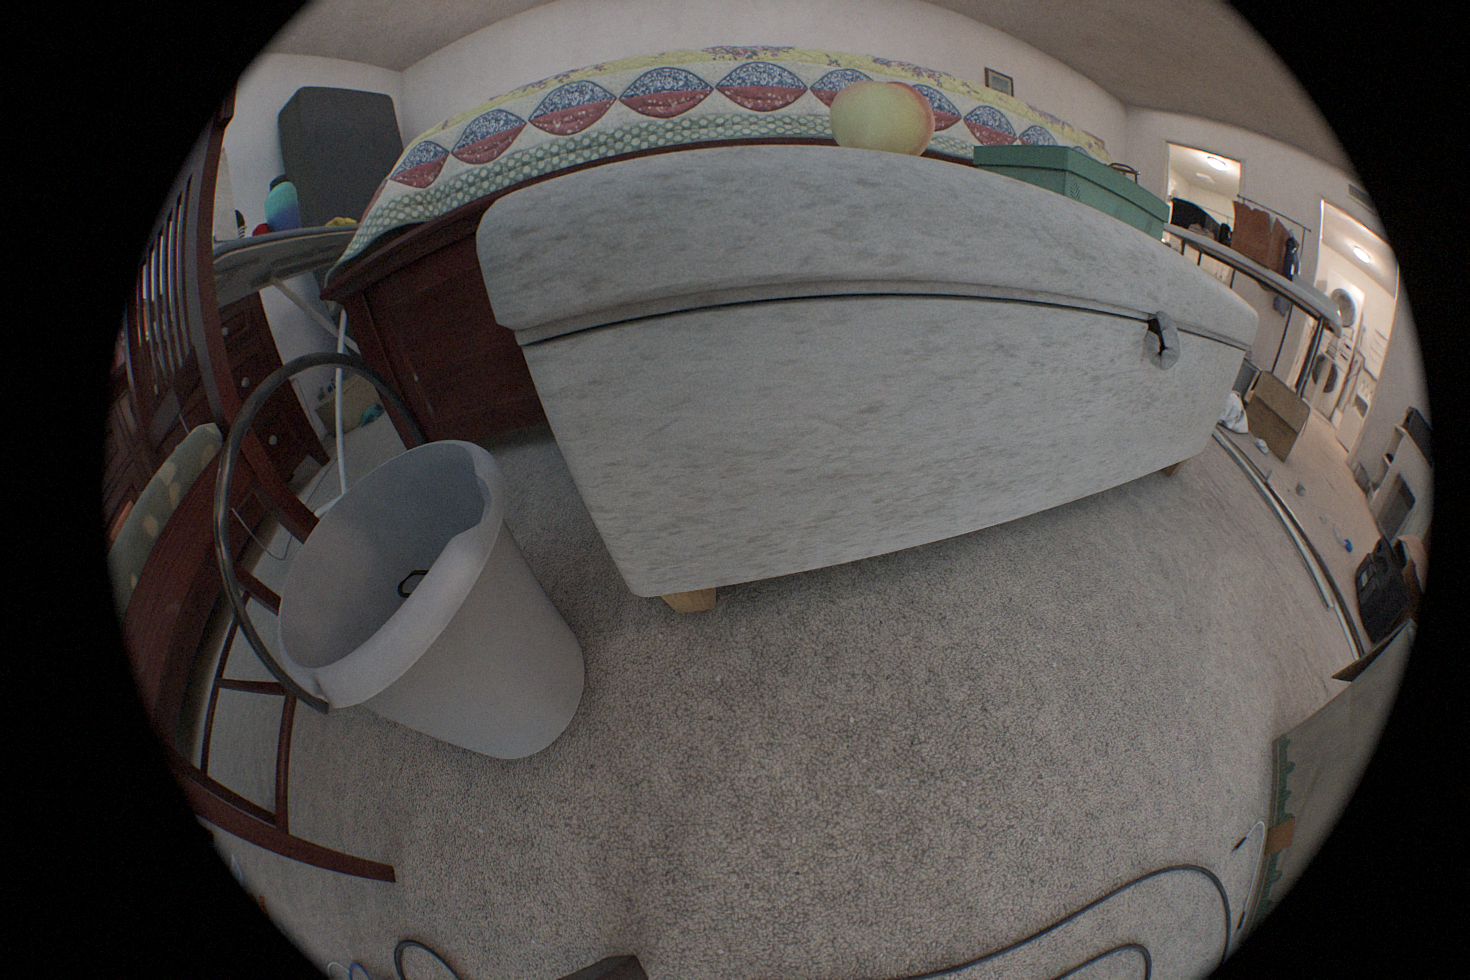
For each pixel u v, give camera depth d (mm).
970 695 350
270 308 584
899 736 328
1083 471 403
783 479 310
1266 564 334
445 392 618
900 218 184
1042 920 125
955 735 318
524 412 692
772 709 364
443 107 1132
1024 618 411
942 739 317
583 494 286
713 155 156
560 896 185
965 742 310
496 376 634
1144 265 210
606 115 431
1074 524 519
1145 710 267
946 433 312
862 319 234
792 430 281
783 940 170
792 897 207
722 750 330
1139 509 523
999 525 536
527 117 387
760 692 380
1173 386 340
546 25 981
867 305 228
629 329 210
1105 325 262
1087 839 180
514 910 155
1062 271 214
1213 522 459
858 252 195
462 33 708
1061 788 239
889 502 354
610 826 258
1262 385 619
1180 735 218
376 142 783
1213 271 2753
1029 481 385
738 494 311
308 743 196
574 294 180
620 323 214
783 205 172
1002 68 1518
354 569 247
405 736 282
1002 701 336
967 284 230
